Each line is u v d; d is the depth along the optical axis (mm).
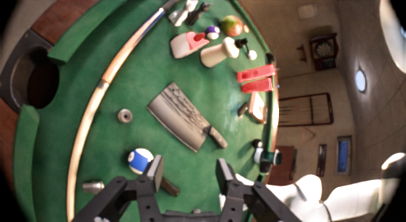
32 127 68
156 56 309
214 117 439
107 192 52
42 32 71
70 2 103
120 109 236
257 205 73
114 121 224
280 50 2221
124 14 242
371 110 586
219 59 387
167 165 296
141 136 263
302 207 207
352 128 1169
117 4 192
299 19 1411
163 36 327
